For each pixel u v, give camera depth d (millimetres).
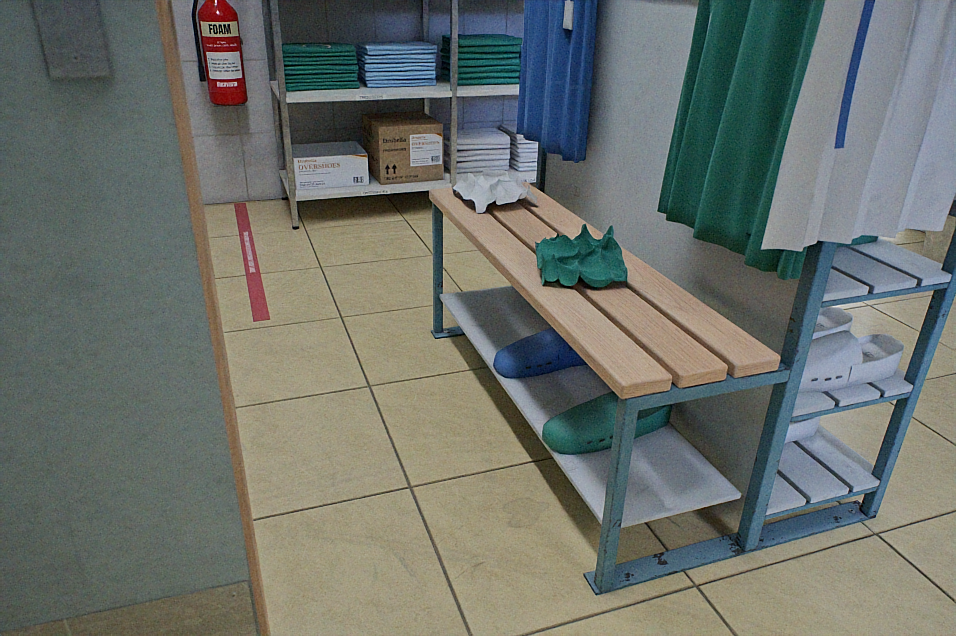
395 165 2996
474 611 1229
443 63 3116
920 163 1024
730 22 1115
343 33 3061
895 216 1029
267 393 1824
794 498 1357
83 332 639
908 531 1427
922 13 910
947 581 1313
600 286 1366
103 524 730
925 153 1018
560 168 1914
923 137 972
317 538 1375
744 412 1326
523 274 1431
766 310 1234
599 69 1655
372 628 1194
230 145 3105
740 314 1300
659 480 1346
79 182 585
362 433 1681
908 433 1728
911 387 1311
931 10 909
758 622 1222
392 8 3083
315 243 2778
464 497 1488
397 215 3100
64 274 612
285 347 2039
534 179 3175
